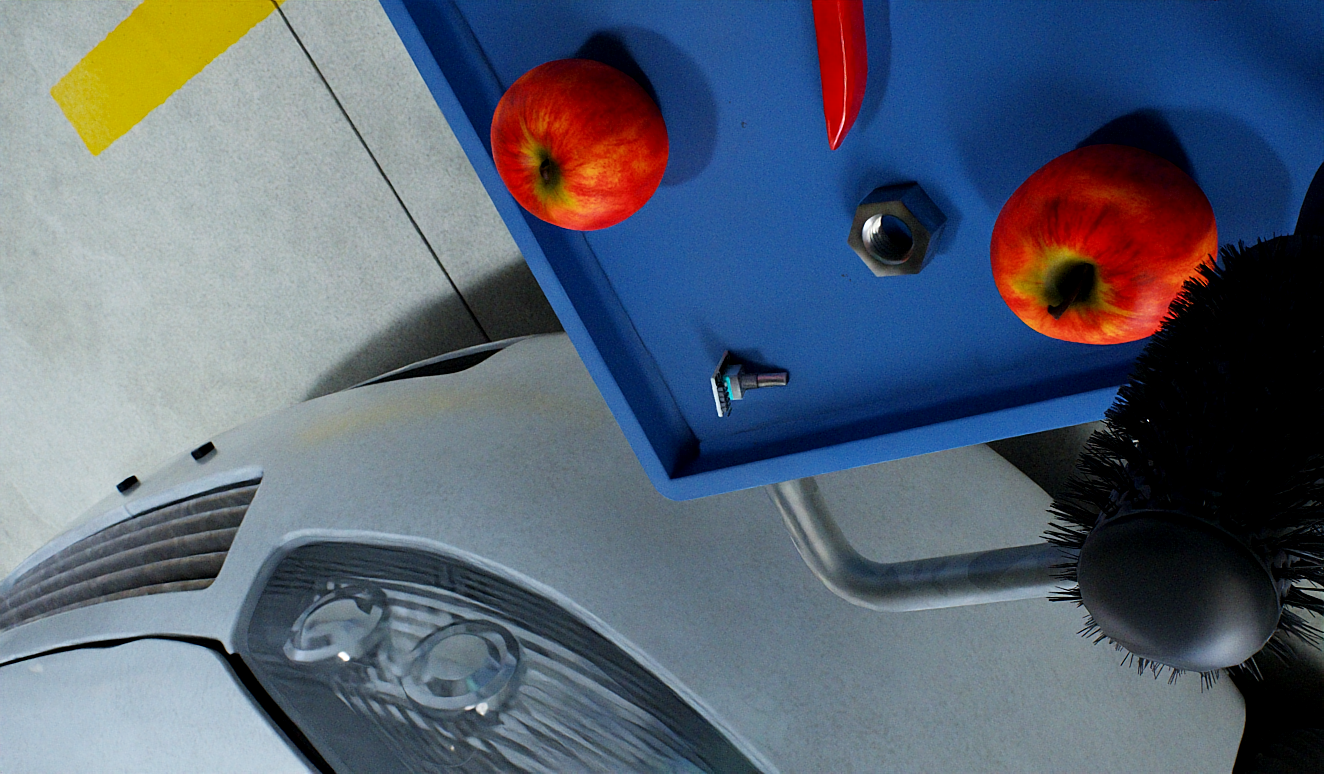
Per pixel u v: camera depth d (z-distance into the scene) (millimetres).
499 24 579
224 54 1882
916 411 559
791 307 573
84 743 1215
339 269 1982
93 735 1202
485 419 1182
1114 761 1091
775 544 1060
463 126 588
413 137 1774
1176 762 1135
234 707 1072
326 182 1904
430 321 1936
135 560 1354
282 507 1192
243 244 2069
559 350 1291
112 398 2489
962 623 1080
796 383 592
